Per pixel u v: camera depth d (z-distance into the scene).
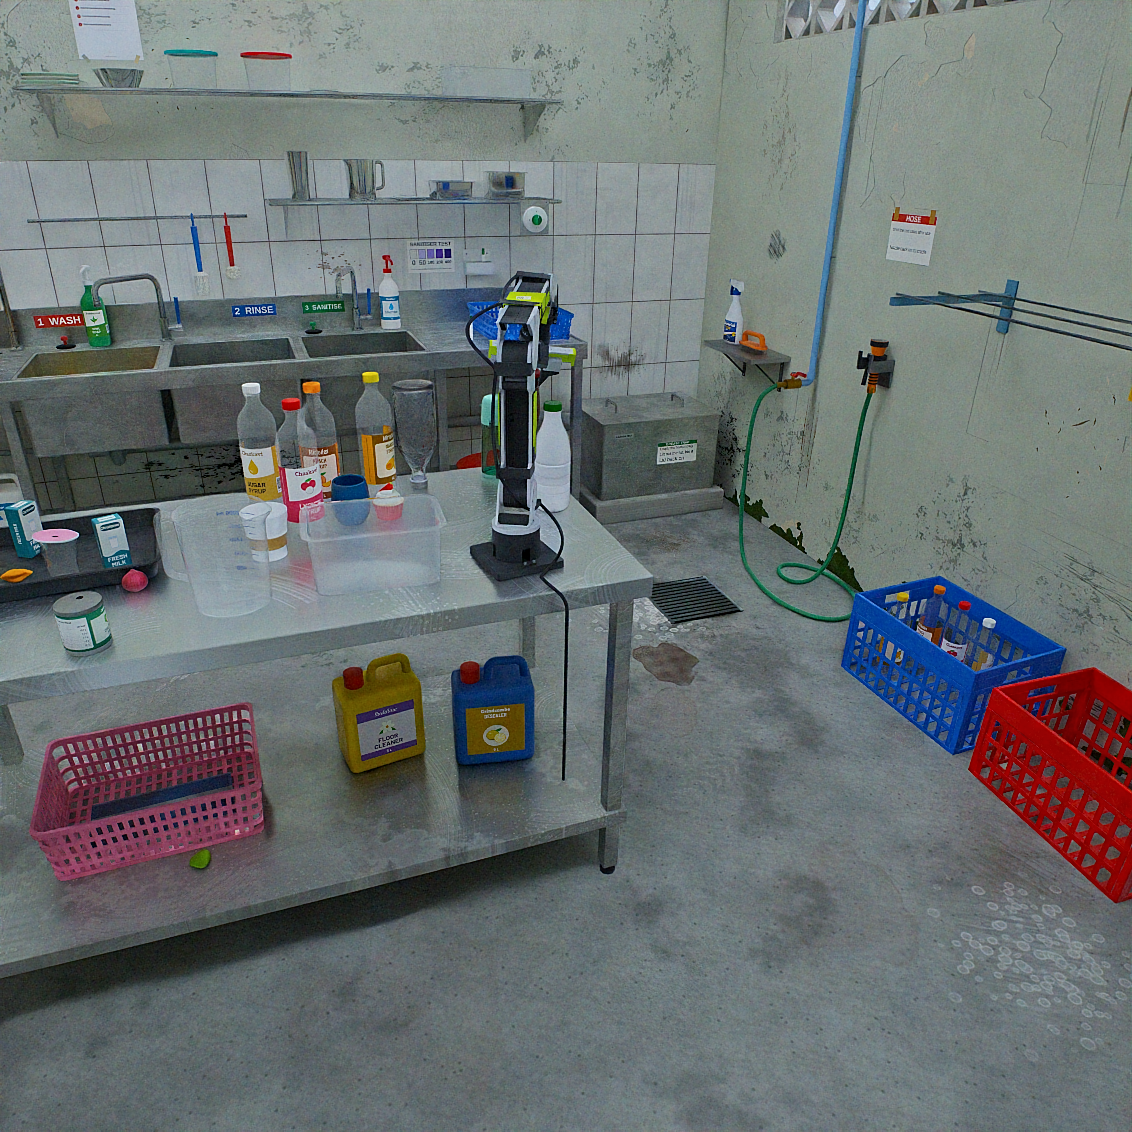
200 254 3.191
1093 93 2.101
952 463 2.741
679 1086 1.522
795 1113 1.478
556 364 1.813
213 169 3.125
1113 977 1.731
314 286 3.428
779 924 1.854
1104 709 2.286
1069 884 1.961
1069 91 2.161
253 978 1.706
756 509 3.900
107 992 1.665
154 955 1.748
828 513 3.400
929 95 2.600
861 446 3.152
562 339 3.354
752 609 3.143
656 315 4.016
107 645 1.349
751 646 2.907
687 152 3.736
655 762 2.347
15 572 1.529
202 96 3.018
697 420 3.808
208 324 3.329
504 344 1.494
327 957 1.757
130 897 1.638
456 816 1.863
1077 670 2.288
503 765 2.021
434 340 3.300
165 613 1.454
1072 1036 1.611
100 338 3.132
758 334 3.483
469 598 1.523
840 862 2.021
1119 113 2.046
